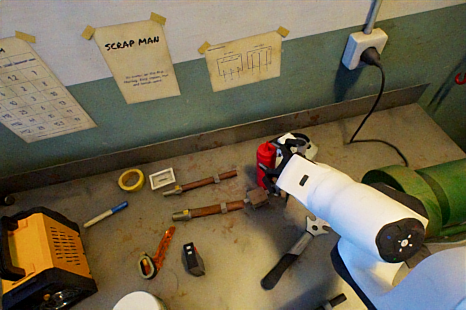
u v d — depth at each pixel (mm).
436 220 474
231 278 632
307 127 891
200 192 782
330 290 597
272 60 674
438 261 220
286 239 675
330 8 592
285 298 596
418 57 778
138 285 643
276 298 598
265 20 583
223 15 554
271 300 597
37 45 524
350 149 821
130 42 558
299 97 810
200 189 788
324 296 591
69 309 626
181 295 621
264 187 761
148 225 735
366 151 811
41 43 523
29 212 597
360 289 348
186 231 714
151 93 678
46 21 493
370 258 393
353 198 351
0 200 797
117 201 791
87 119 702
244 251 667
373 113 900
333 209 368
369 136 844
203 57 626
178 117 770
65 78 595
